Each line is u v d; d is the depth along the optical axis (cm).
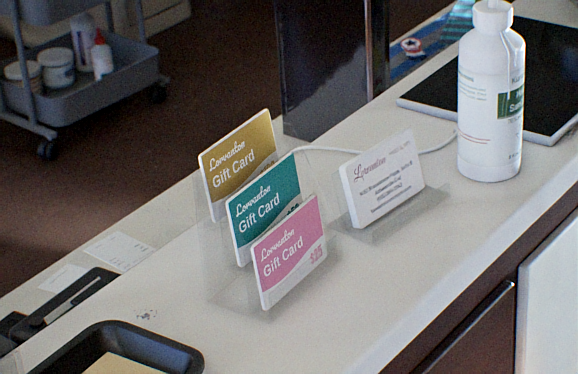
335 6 167.1
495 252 104.3
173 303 96.9
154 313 95.9
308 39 172.2
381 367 92.9
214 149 92.4
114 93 350.3
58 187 329.3
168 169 334.7
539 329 120.9
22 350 92.7
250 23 416.8
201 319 94.9
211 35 409.8
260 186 94.9
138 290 98.6
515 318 118.2
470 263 100.9
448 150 115.5
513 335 118.9
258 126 96.5
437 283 97.6
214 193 93.0
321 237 99.8
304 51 173.5
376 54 167.7
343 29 168.0
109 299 97.7
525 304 116.7
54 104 336.4
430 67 130.9
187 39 408.0
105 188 327.7
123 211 317.3
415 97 123.0
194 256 102.4
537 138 115.3
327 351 90.8
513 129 108.0
